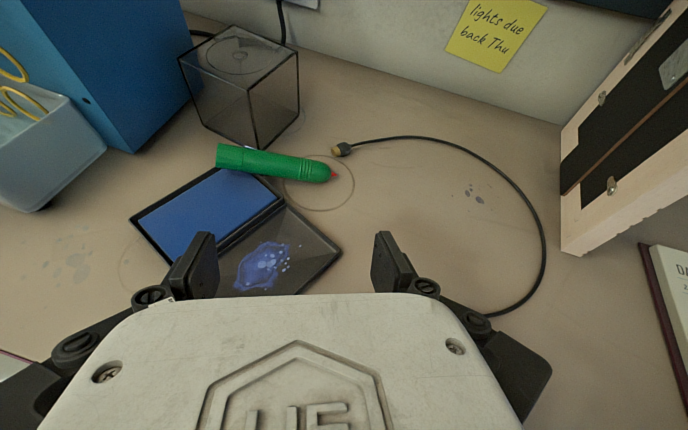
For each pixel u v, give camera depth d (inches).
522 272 11.16
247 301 3.45
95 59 9.14
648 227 12.97
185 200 10.53
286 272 10.05
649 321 10.72
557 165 14.36
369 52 16.06
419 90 16.20
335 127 14.01
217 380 2.57
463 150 14.07
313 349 2.97
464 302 10.31
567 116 15.47
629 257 12.05
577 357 9.78
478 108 15.97
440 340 3.19
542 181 13.71
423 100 15.79
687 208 13.79
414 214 11.97
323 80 15.73
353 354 2.90
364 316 3.38
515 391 3.64
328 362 2.80
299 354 2.85
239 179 11.24
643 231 12.82
